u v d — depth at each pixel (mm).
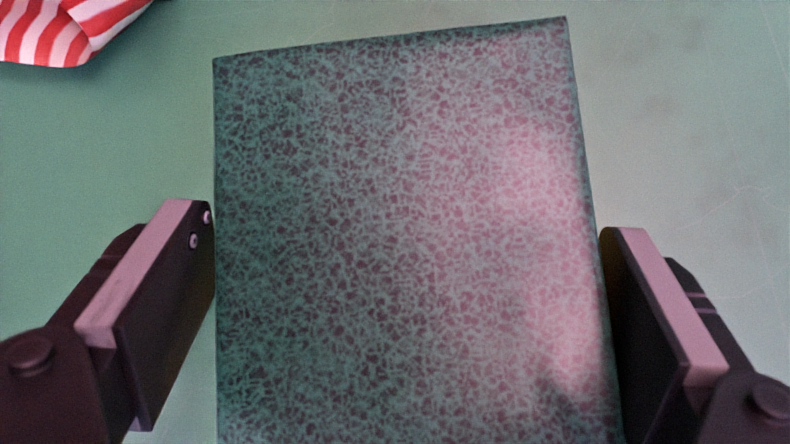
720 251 130
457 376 97
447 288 100
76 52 137
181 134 143
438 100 106
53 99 147
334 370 99
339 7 146
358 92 108
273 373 100
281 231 105
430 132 105
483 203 102
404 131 106
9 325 137
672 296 89
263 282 103
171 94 145
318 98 109
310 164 107
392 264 101
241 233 105
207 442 129
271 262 104
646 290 90
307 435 97
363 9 146
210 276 113
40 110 147
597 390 94
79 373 69
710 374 77
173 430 130
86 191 142
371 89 108
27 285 139
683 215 132
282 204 106
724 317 127
